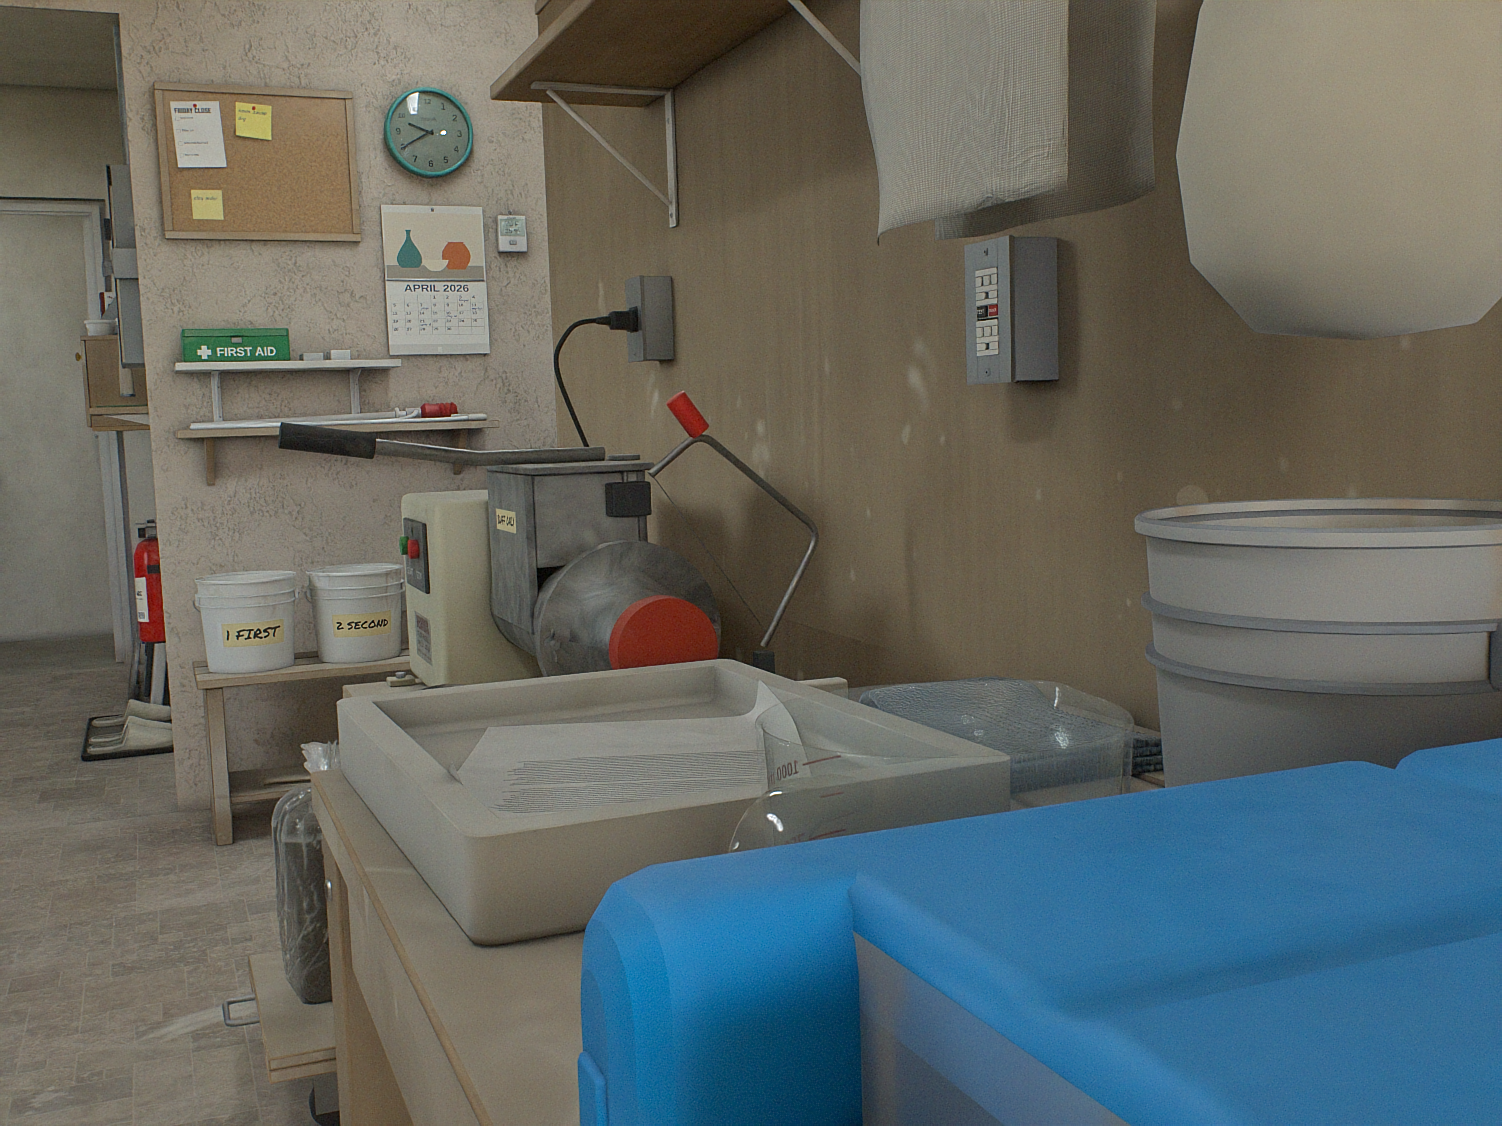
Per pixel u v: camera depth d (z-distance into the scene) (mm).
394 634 3928
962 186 949
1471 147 587
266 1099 2310
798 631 1745
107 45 5732
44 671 6606
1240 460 1020
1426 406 869
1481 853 305
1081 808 349
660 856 728
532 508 1655
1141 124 874
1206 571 643
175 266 3963
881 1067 287
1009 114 883
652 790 870
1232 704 642
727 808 741
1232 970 255
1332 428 939
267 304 4057
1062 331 1205
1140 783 963
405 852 837
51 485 7618
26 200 6465
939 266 1382
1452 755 388
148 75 3901
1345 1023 225
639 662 1434
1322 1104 199
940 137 965
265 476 4092
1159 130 1076
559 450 1755
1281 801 349
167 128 3916
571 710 1099
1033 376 1206
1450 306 625
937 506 1416
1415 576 596
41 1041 2561
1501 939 257
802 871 307
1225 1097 203
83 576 7709
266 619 3761
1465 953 251
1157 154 1079
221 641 3747
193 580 4044
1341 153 602
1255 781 368
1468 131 585
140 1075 2412
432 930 727
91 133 6462
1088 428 1181
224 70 3969
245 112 3984
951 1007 259
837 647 1647
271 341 3888
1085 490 1191
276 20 4007
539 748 992
